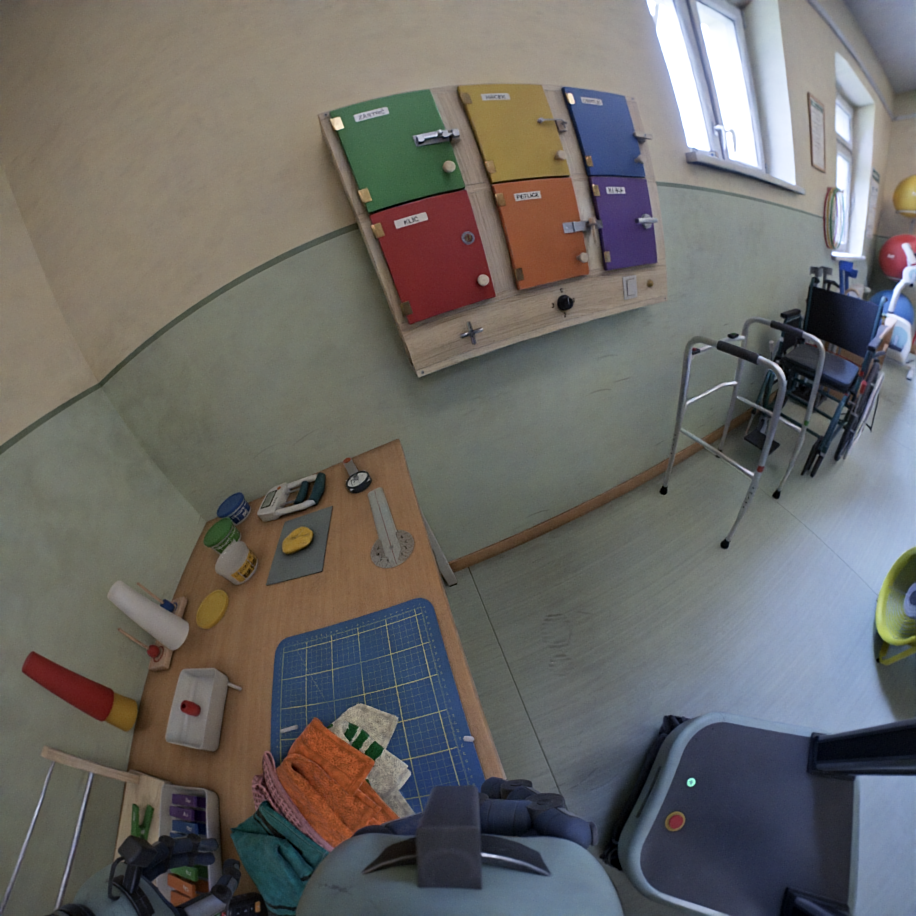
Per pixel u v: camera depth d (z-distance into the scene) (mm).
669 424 1158
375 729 293
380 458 824
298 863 132
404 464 764
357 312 673
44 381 352
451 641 379
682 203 615
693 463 1290
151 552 602
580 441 1072
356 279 629
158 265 462
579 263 613
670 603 860
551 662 875
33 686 157
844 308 568
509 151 440
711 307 866
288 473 864
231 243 501
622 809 419
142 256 432
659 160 525
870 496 585
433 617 414
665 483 1195
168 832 143
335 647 412
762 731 292
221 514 753
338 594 499
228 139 351
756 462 1110
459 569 1301
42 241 262
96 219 319
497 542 1270
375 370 765
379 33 259
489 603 1137
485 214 530
